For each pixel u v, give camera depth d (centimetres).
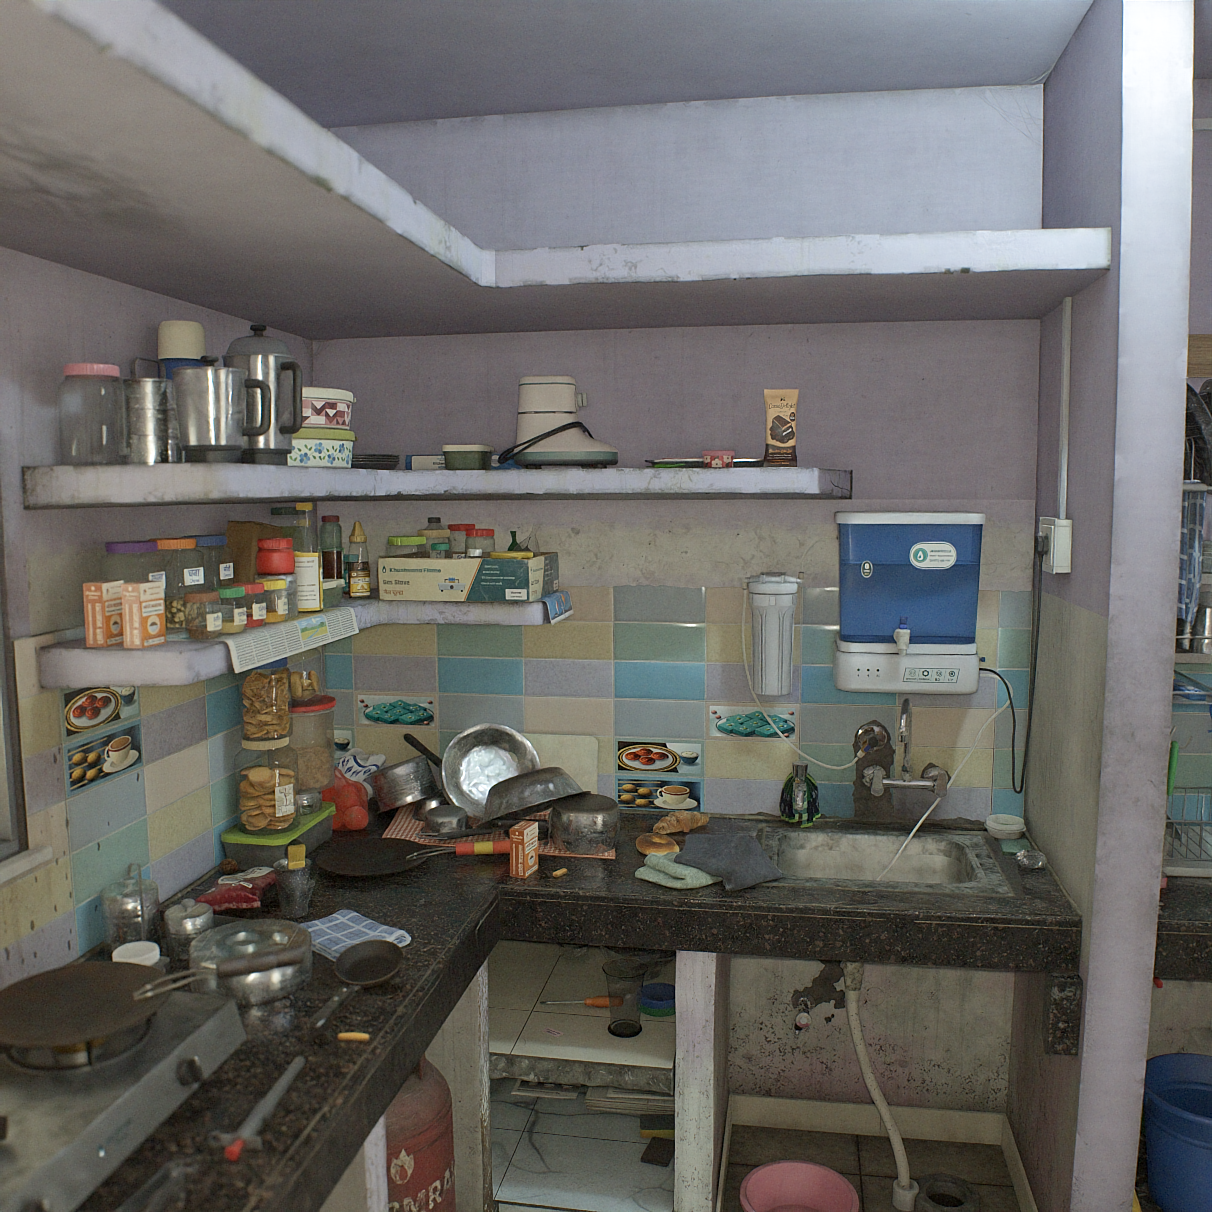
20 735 174.6
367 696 288.1
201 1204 122.3
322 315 242.2
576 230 266.4
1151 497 189.4
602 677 276.1
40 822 178.1
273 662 234.5
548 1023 242.9
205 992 172.8
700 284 209.5
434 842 254.0
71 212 148.9
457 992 197.3
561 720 279.2
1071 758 218.0
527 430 246.1
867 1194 252.1
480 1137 221.6
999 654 258.2
